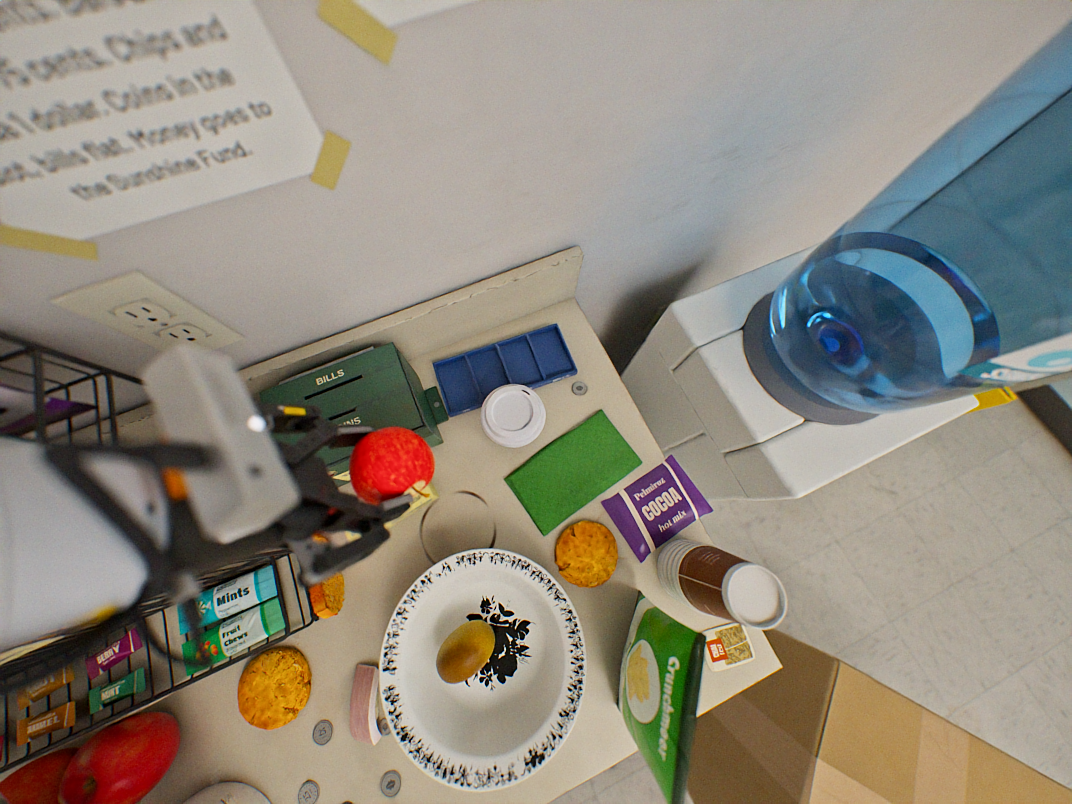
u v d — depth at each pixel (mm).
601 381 534
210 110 220
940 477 1386
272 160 257
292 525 211
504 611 435
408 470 298
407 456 299
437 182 327
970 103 599
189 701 414
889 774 698
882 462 1402
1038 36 510
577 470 489
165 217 262
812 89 418
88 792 339
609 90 316
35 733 384
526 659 420
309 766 396
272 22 199
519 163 344
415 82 252
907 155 676
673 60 316
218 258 306
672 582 414
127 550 139
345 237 338
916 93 511
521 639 426
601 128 347
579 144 353
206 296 333
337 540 466
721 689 419
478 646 383
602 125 345
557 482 484
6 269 250
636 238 546
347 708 412
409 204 335
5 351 301
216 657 397
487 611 434
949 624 1236
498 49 254
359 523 267
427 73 250
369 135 269
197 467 138
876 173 690
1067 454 1414
